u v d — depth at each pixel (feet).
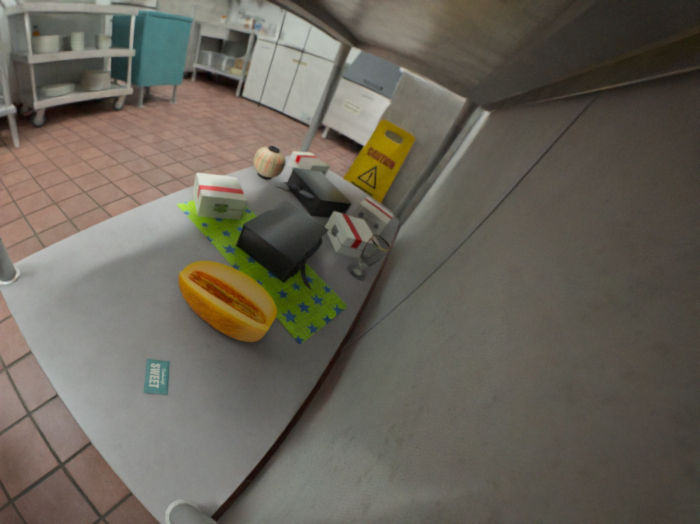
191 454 1.190
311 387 1.514
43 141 4.856
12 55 4.389
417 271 1.690
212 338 1.637
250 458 1.210
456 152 2.790
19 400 1.891
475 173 1.521
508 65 0.722
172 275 1.906
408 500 0.435
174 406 1.337
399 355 1.103
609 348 0.213
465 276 0.921
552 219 0.493
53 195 3.660
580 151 0.452
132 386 1.368
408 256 2.256
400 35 1.517
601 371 0.211
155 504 1.012
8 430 1.726
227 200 2.275
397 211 3.284
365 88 6.427
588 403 0.208
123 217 2.229
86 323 1.555
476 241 0.983
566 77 0.598
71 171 4.155
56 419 1.872
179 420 1.293
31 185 3.762
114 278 1.805
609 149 0.341
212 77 12.614
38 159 4.320
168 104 7.598
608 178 0.325
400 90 2.954
